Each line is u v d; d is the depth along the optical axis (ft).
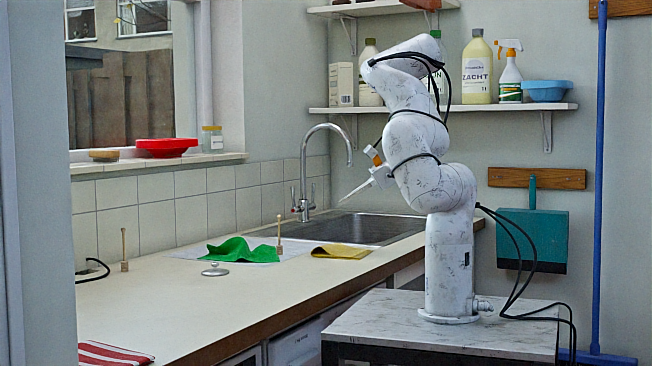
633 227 7.732
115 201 6.049
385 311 4.811
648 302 7.722
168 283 5.272
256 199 7.943
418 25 8.732
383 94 4.752
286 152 8.526
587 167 7.911
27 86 2.285
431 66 4.885
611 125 7.753
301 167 8.205
